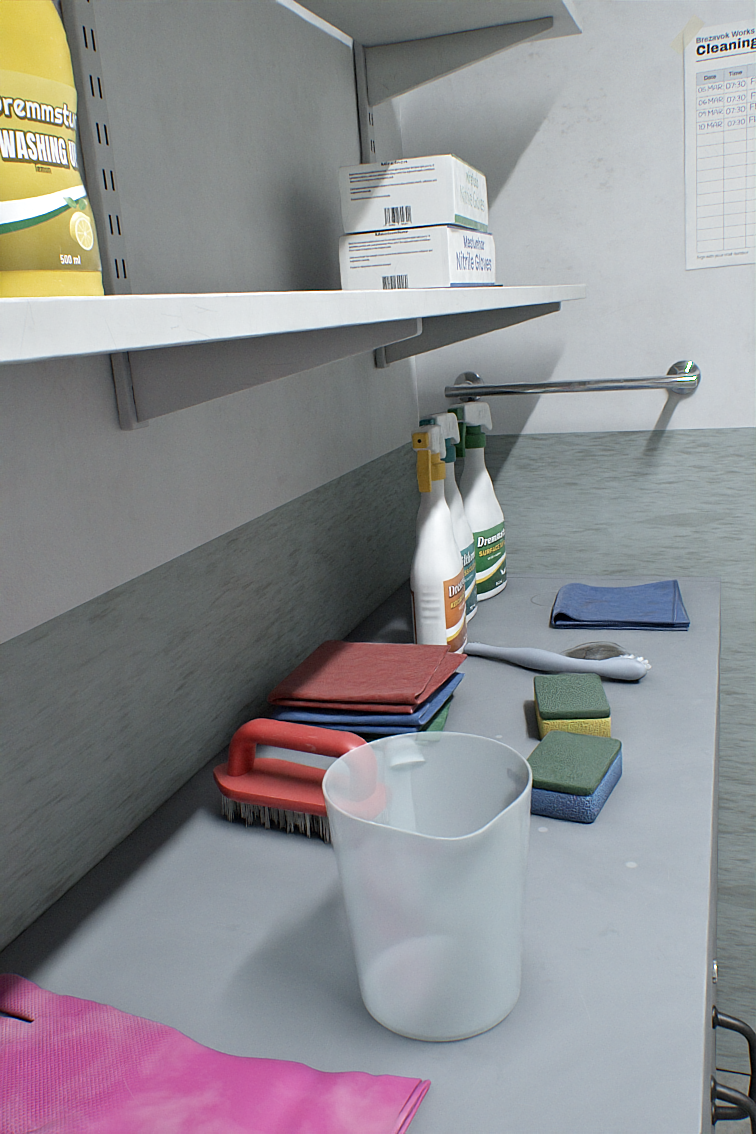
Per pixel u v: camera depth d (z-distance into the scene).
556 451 1.498
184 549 0.891
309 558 1.157
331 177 1.202
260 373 0.746
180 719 0.890
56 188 0.478
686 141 1.333
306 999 0.601
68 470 0.733
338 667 1.010
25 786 0.695
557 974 0.607
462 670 1.116
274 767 0.829
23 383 0.686
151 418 0.787
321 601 1.194
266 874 0.738
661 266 1.384
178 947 0.660
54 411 0.717
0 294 0.462
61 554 0.727
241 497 0.994
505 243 1.443
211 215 0.928
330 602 1.221
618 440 1.464
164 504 0.858
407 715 0.911
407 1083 0.525
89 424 0.757
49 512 0.714
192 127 0.894
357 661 1.024
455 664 1.003
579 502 1.507
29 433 0.692
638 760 0.873
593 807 0.772
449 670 0.987
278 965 0.634
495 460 1.532
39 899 0.711
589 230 1.402
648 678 1.054
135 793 0.824
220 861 0.760
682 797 0.805
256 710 1.033
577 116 1.369
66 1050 0.561
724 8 1.281
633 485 1.474
